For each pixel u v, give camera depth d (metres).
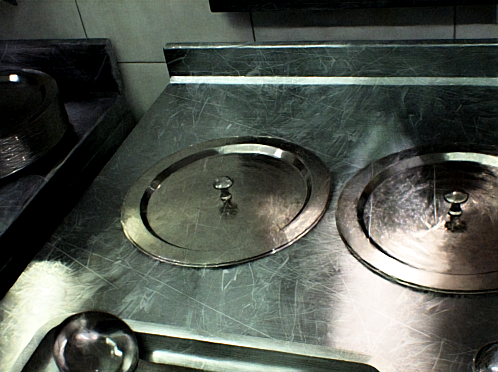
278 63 1.075
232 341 0.648
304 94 1.048
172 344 0.671
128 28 1.151
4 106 1.115
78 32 1.187
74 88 1.230
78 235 0.854
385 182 0.847
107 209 0.889
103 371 0.663
